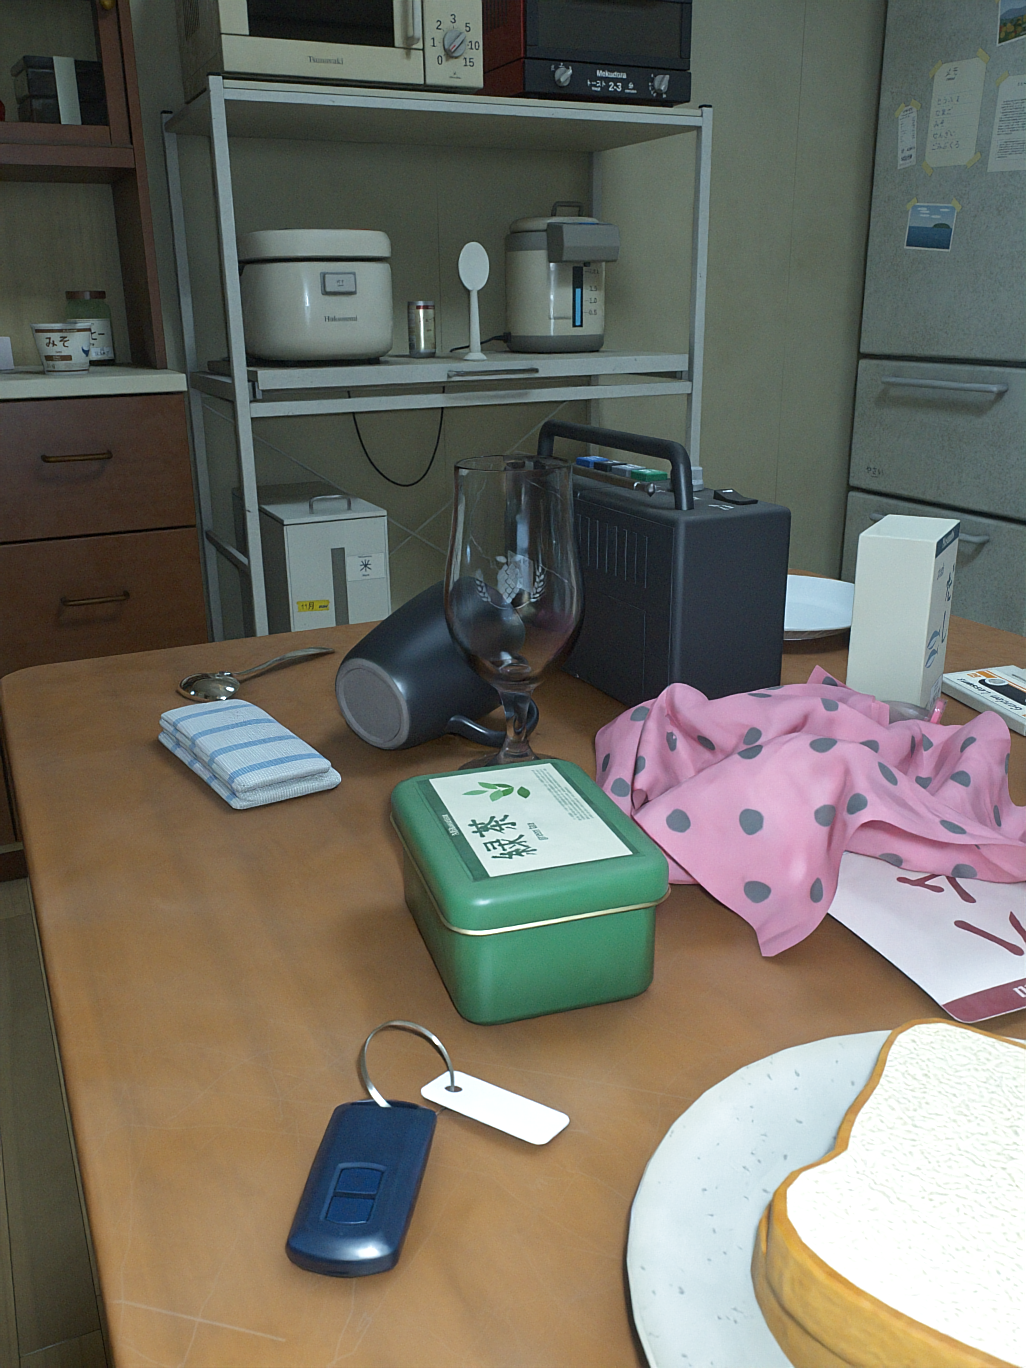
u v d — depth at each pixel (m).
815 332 2.903
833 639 0.919
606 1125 0.385
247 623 2.400
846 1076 0.376
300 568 2.042
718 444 2.874
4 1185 1.330
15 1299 1.177
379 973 0.473
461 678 0.684
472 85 1.947
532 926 0.419
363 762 0.688
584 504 0.770
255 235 1.922
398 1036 0.433
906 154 2.696
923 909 0.488
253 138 2.217
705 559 0.688
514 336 2.351
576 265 2.271
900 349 2.804
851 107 2.763
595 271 2.300
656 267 2.662
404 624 0.688
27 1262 1.222
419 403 2.043
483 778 0.509
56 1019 0.450
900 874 0.516
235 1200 0.355
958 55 2.524
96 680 0.844
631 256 2.627
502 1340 0.306
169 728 0.706
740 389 2.856
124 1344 0.307
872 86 2.772
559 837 0.452
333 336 1.951
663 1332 0.281
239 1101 0.399
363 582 2.101
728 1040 0.428
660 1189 0.325
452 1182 0.361
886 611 0.692
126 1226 0.346
